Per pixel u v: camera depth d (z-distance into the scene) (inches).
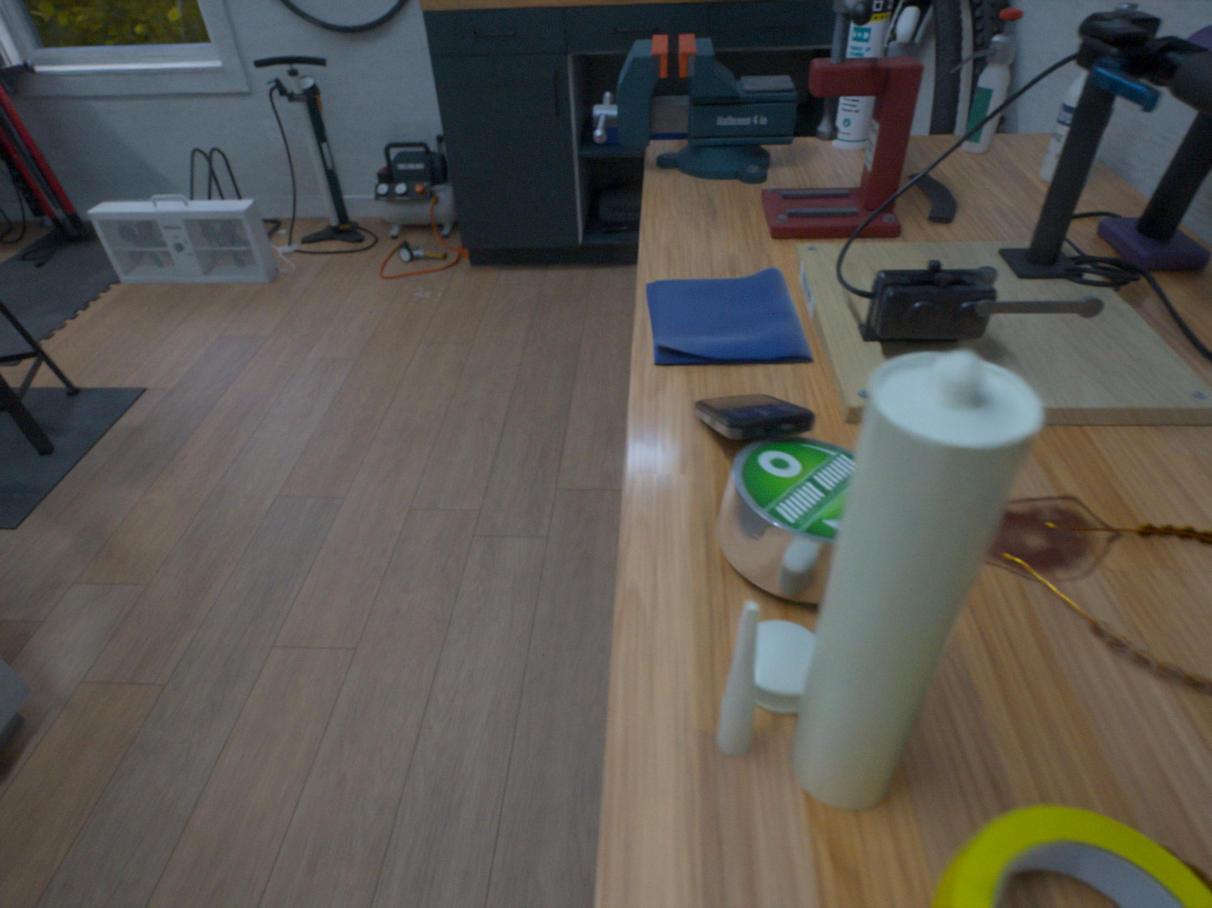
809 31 91.35
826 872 13.29
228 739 55.65
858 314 27.00
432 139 125.15
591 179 124.57
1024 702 15.70
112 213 108.65
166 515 74.85
